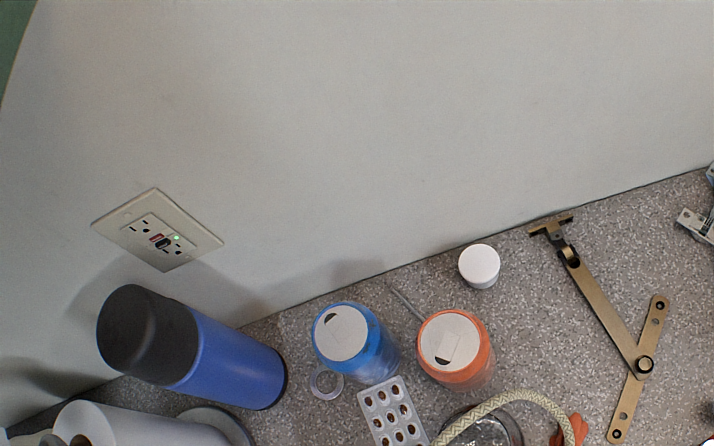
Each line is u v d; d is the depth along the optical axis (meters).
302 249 0.513
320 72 0.309
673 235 0.644
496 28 0.331
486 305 0.624
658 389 0.598
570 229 0.646
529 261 0.637
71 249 0.337
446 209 0.551
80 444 0.362
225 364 0.457
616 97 0.459
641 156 0.588
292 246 0.500
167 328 0.368
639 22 0.367
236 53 0.263
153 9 0.203
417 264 0.637
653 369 0.604
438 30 0.315
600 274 0.632
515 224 0.647
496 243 0.642
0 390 0.466
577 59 0.391
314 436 0.585
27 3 0.123
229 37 0.249
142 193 0.329
